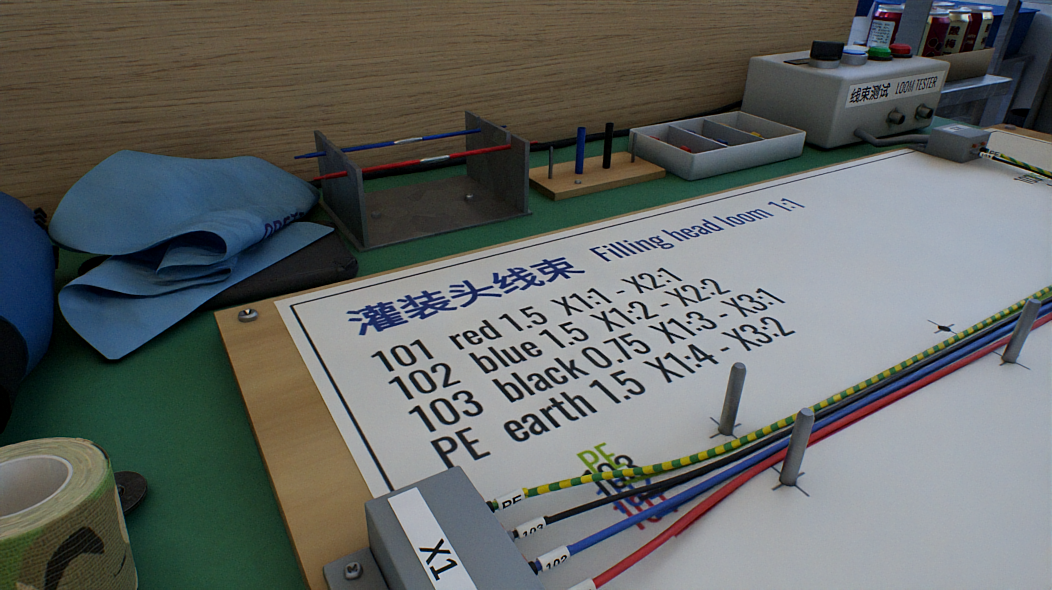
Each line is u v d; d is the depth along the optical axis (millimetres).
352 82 554
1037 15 3158
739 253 424
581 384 303
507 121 646
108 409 310
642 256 418
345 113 562
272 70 518
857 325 351
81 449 217
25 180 467
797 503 244
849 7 828
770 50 790
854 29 3946
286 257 424
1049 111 1177
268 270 408
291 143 550
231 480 273
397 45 560
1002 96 3364
